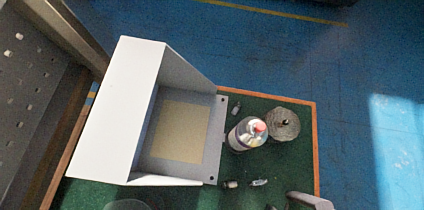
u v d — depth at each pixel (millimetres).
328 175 1243
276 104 544
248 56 1518
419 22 1776
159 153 470
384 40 1671
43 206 922
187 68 408
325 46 1606
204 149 482
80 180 444
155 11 1611
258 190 462
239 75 1453
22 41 319
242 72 1464
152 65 316
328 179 1234
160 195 444
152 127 492
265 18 1667
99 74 491
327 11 1746
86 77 484
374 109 1432
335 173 1251
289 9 1723
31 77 345
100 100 290
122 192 441
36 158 390
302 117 536
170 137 485
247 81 1440
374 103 1450
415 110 1452
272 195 461
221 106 524
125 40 329
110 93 294
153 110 507
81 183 442
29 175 379
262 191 462
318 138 1325
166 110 509
